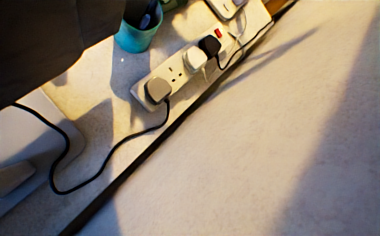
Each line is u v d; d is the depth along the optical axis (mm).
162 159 328
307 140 139
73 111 313
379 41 174
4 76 126
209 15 475
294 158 134
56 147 286
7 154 255
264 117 211
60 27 121
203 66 412
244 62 537
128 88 362
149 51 389
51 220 284
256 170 151
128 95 361
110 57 350
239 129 228
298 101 190
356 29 229
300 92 202
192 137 318
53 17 107
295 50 324
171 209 186
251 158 168
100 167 326
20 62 125
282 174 130
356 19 253
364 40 195
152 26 356
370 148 101
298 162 129
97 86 335
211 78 460
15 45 105
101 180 325
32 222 272
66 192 288
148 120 375
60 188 294
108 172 331
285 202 111
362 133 112
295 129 159
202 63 381
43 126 280
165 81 338
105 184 327
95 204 377
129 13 348
